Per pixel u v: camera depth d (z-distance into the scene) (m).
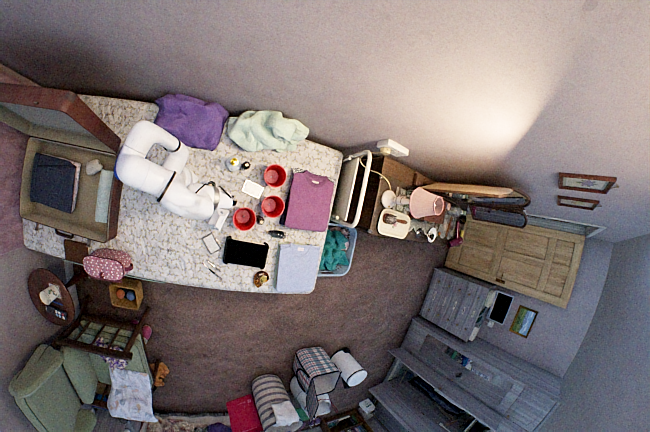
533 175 0.626
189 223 0.841
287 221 0.989
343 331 2.135
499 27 0.163
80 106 0.248
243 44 0.370
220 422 1.385
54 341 0.373
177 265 0.831
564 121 0.257
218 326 1.479
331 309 1.999
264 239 1.029
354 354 2.310
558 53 0.131
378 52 0.350
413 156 1.019
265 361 1.734
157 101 0.612
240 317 1.567
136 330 0.875
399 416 1.948
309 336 1.930
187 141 0.759
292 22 0.294
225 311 1.499
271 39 0.353
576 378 0.618
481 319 2.116
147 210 0.731
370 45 0.333
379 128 0.789
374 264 2.169
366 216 1.172
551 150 0.395
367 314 2.263
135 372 0.771
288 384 1.913
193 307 1.364
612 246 0.822
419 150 0.905
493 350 1.789
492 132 0.495
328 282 1.927
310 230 1.060
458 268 2.688
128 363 0.756
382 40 0.309
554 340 1.199
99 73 0.364
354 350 2.293
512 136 0.456
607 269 0.838
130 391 0.685
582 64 0.112
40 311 0.364
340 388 2.350
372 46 0.335
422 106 0.524
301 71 0.486
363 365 2.458
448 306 2.405
